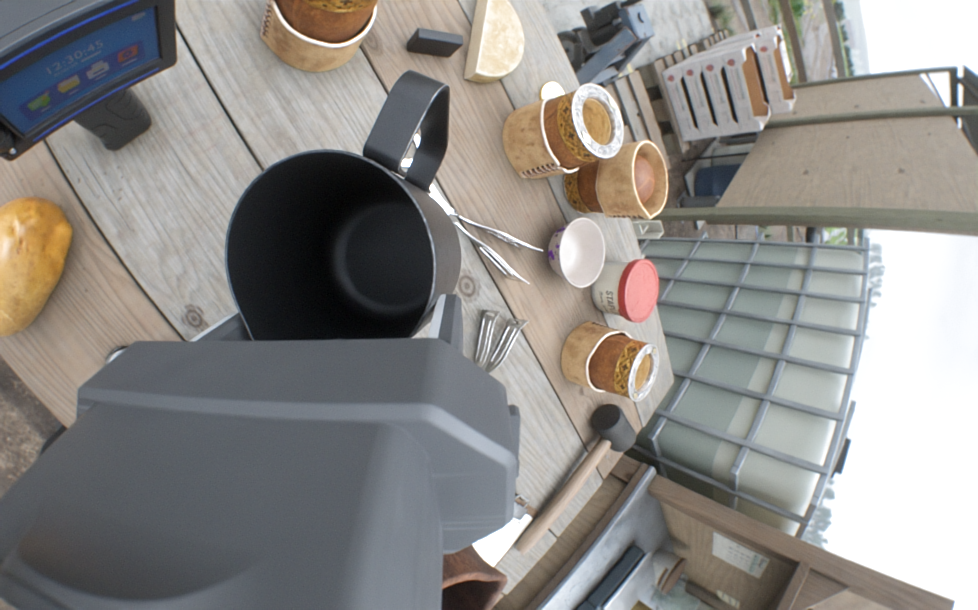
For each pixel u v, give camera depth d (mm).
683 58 1977
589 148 369
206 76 253
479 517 72
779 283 975
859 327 677
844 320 740
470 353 464
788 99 1764
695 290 1167
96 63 113
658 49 2001
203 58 245
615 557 725
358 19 250
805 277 906
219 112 265
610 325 633
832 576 384
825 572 396
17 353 177
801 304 845
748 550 606
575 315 573
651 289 567
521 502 561
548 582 658
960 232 628
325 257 213
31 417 575
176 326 270
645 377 521
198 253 275
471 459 63
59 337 203
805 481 541
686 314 1100
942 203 732
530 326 519
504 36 395
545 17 463
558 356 562
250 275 128
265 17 240
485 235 454
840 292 807
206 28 239
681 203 2286
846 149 1296
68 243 187
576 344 546
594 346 520
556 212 520
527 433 547
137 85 215
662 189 479
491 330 443
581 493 667
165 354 70
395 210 217
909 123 1148
